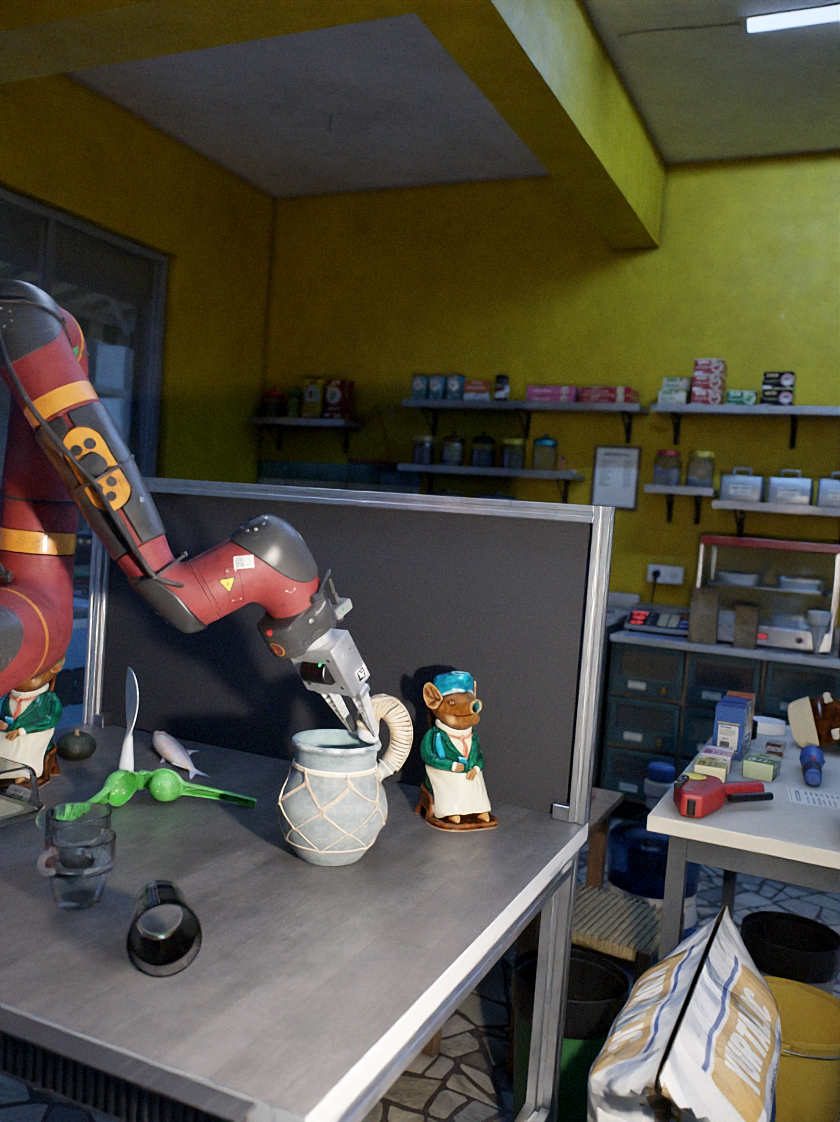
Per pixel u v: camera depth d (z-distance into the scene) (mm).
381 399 5201
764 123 4022
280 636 1244
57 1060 890
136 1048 894
